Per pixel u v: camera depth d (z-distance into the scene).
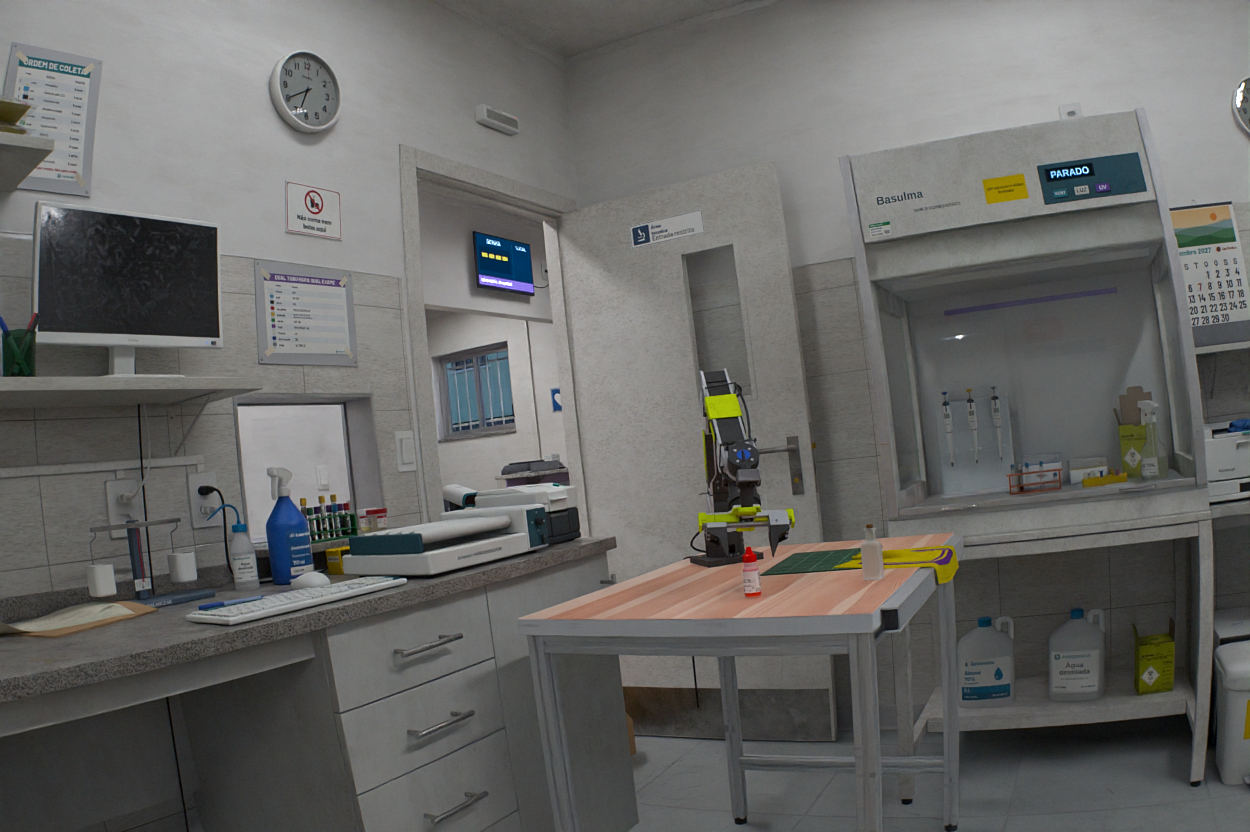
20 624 1.274
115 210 1.559
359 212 2.417
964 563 2.833
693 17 3.207
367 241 2.440
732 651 1.431
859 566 1.750
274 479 1.778
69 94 1.546
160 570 1.730
